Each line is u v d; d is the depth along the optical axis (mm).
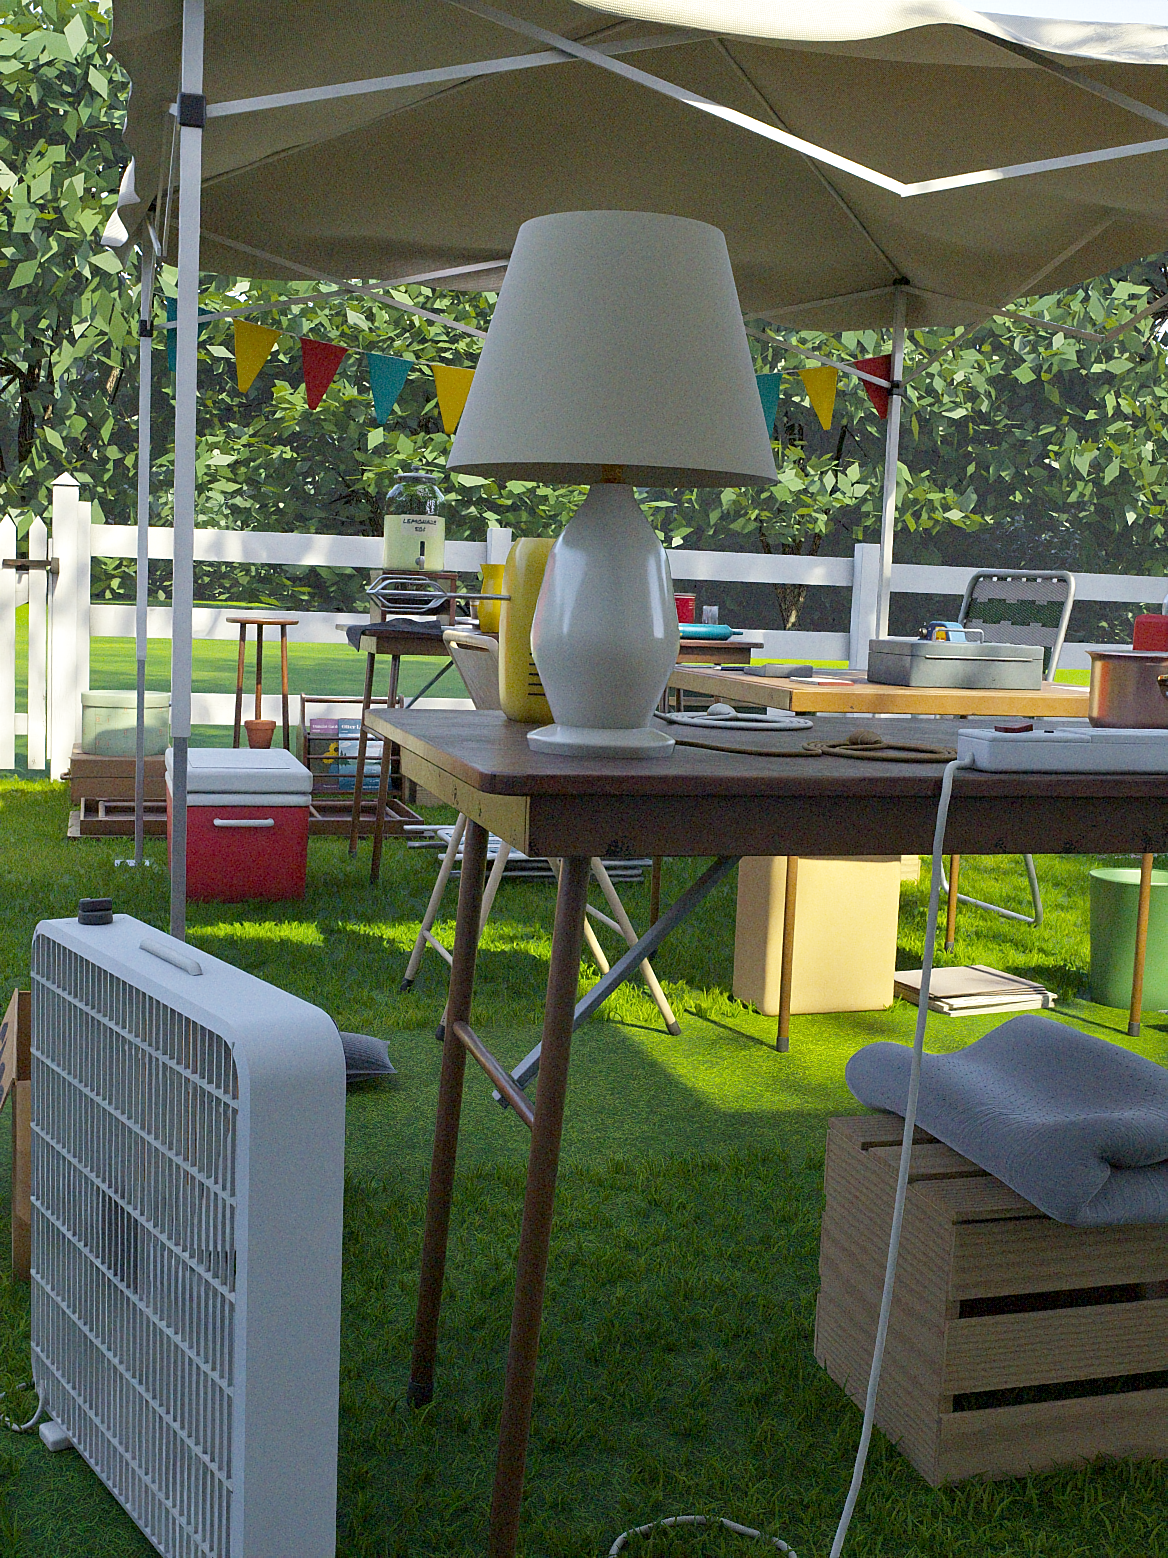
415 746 1497
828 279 5379
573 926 1376
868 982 3578
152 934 1615
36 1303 1711
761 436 1349
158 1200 1501
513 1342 1411
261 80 3418
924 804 1355
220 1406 1340
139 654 4940
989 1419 1654
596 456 1269
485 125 4455
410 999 3510
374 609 5113
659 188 4667
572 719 1394
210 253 4936
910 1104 1340
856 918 3551
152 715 6386
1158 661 1725
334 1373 1353
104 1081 1532
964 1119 1729
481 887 1728
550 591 1385
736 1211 2360
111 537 6910
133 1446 1503
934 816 1359
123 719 6328
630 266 1294
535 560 1667
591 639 1359
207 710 7098
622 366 1280
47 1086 1662
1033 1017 2014
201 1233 1365
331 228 4888
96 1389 1577
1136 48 3286
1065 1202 1579
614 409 1275
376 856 4848
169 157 4126
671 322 1294
